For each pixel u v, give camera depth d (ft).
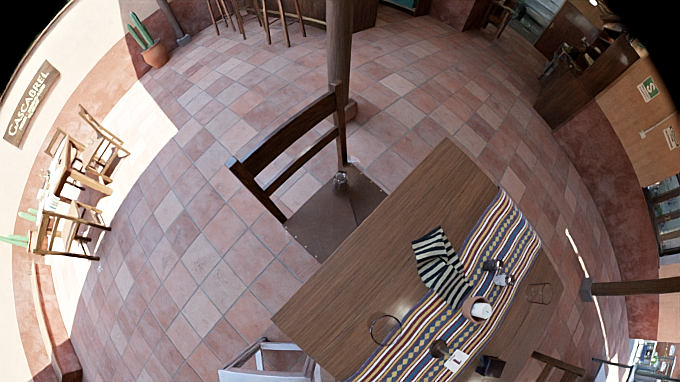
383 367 1.792
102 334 4.008
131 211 4.531
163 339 4.101
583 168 4.498
